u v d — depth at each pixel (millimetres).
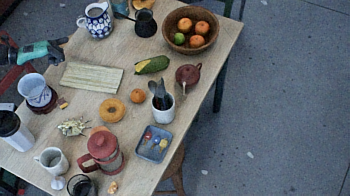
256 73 2302
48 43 1285
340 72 2261
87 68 1499
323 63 2297
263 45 2387
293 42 2380
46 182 1314
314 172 2010
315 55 2326
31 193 2079
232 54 2376
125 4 1536
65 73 1494
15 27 2608
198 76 1386
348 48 2330
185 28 1501
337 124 2119
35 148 1374
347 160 2025
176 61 1492
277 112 2179
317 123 2130
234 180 2024
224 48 1501
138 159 1325
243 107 2209
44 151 1268
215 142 2127
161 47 1527
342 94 2197
